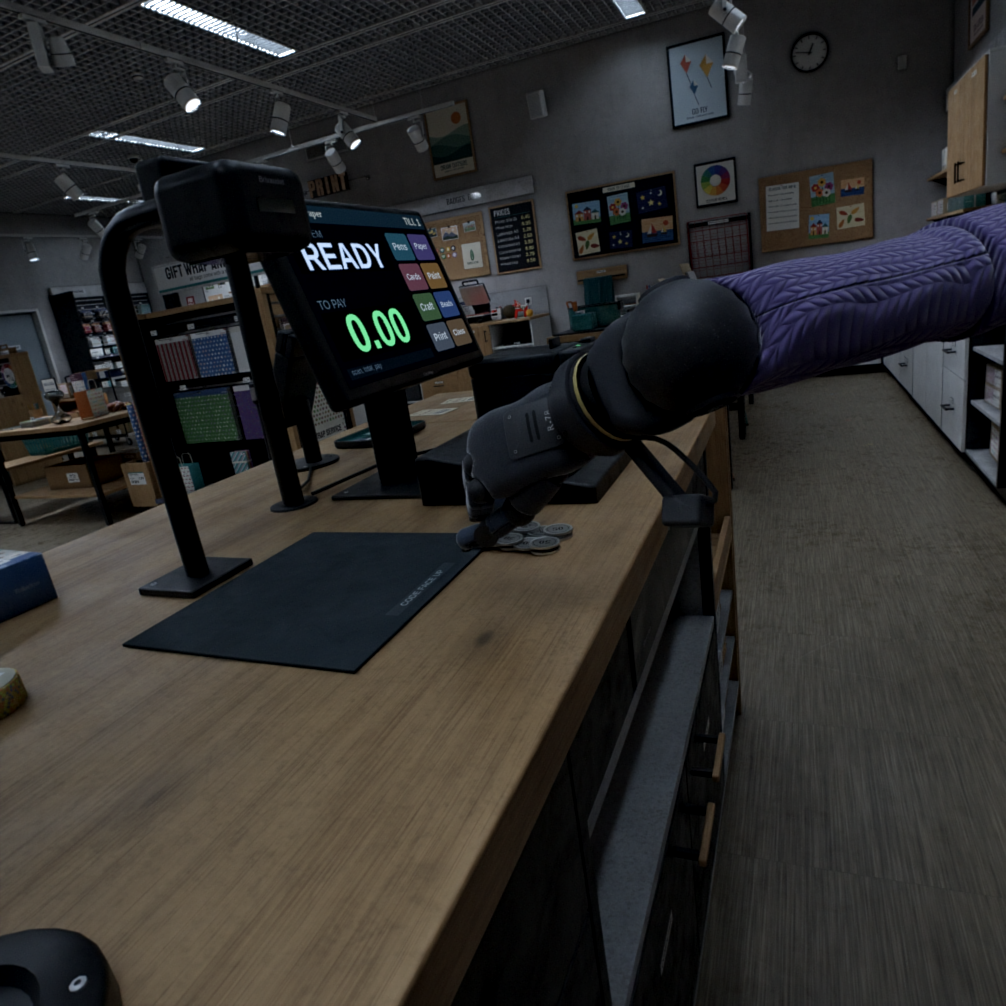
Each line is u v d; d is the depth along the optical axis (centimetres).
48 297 1039.8
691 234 676.9
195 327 436.5
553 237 729.2
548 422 41.6
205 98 655.8
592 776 50.9
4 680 45.5
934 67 561.7
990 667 177.1
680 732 94.0
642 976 64.6
